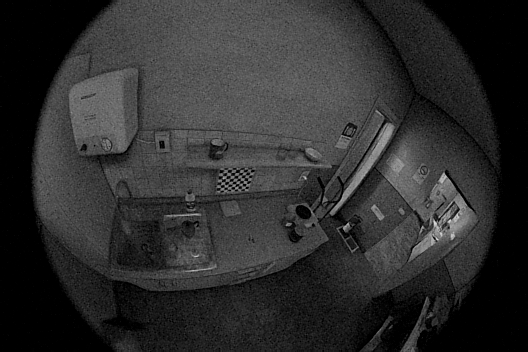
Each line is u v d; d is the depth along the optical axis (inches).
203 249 33.15
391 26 16.05
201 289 47.74
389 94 43.09
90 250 13.05
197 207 41.93
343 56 27.85
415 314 26.55
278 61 25.63
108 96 9.93
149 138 25.61
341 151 55.90
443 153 39.32
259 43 21.59
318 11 17.41
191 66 20.36
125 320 16.87
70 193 9.03
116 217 26.91
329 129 45.06
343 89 35.73
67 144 7.73
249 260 34.81
